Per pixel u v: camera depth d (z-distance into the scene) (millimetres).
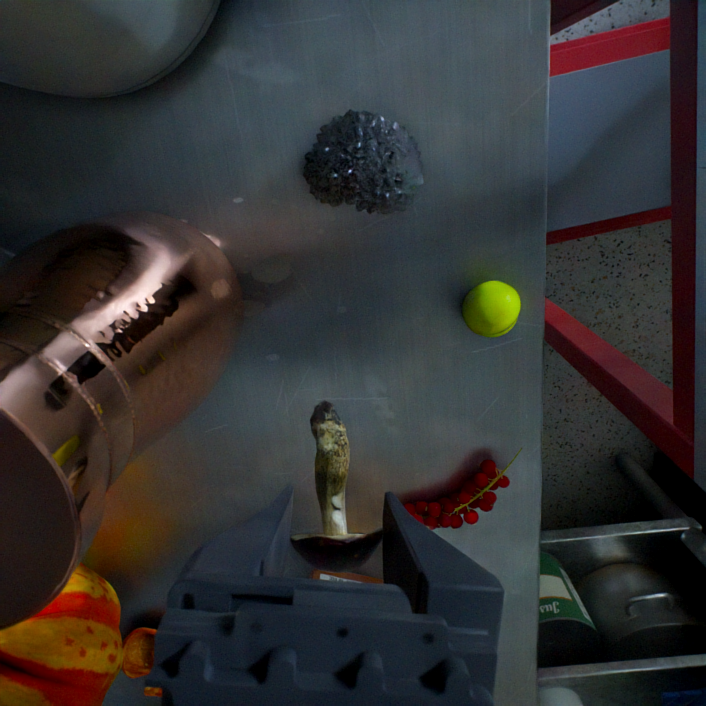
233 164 284
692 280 310
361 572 385
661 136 820
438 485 359
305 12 259
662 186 846
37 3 161
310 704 128
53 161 283
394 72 269
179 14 212
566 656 1003
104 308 187
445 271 306
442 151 283
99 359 169
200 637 132
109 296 194
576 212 859
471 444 347
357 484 358
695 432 339
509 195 291
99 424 156
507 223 297
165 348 205
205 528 369
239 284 298
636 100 801
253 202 291
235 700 128
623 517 1469
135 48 210
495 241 300
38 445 126
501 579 389
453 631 142
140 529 369
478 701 129
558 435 1373
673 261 325
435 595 151
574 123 812
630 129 816
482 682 134
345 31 262
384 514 222
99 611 322
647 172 838
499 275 307
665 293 1240
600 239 1193
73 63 200
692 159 287
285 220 295
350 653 133
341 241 299
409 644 133
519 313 316
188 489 358
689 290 315
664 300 1246
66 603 305
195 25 232
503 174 287
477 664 134
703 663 843
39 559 138
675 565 1149
